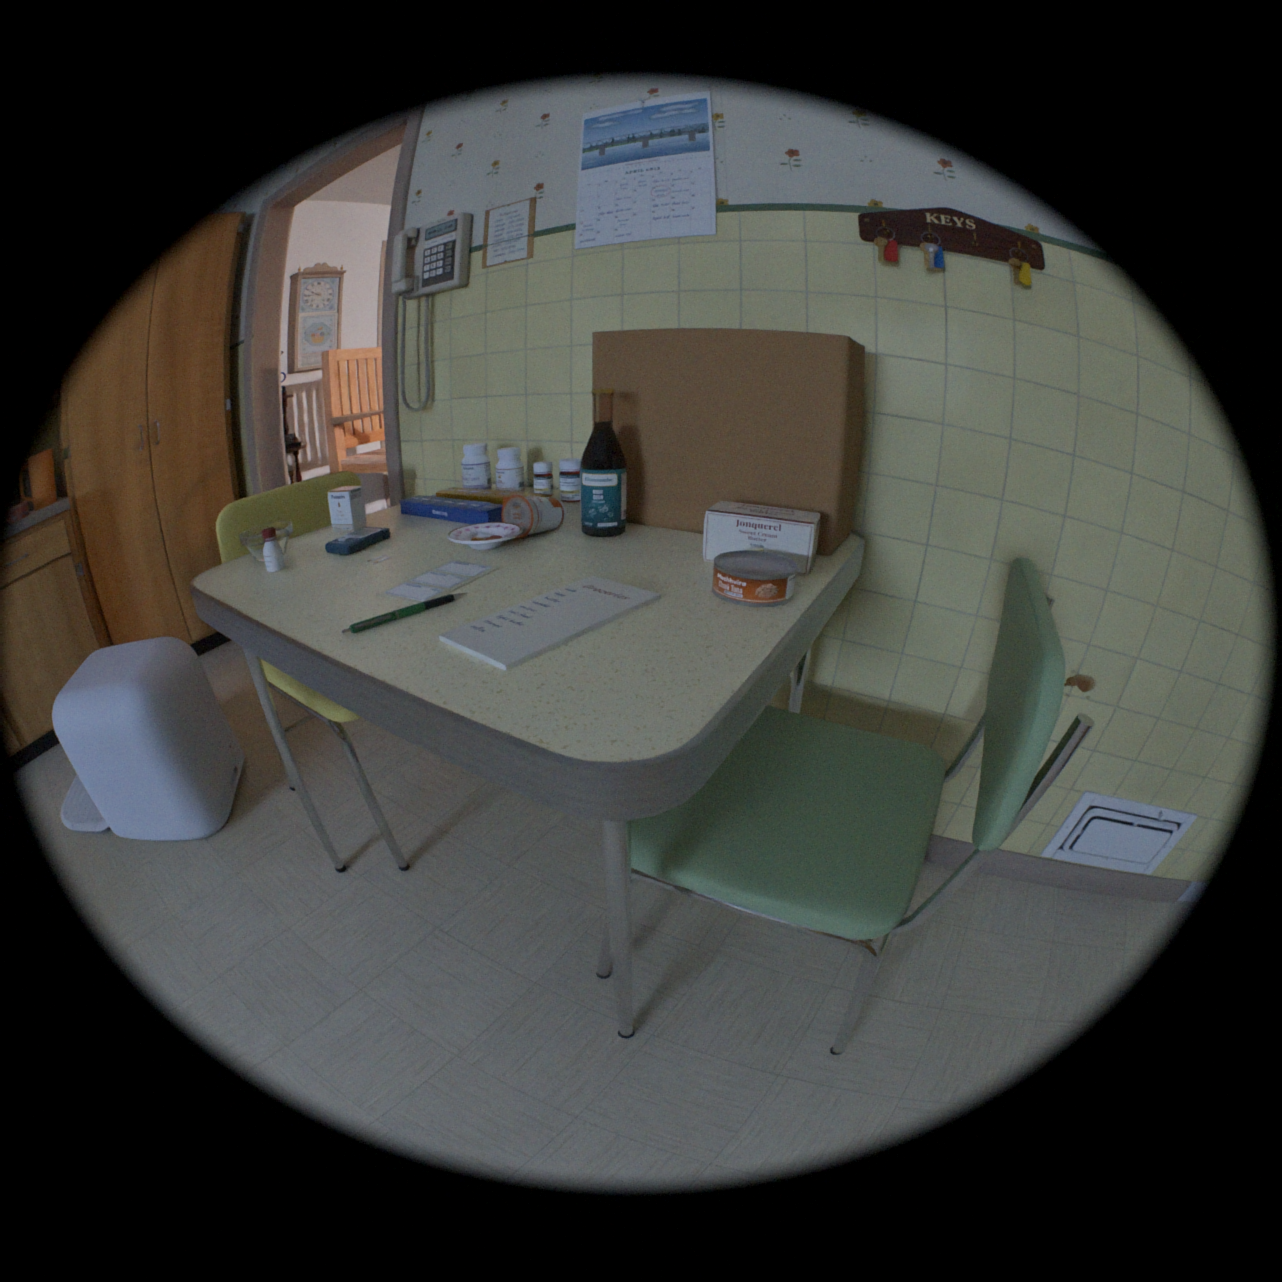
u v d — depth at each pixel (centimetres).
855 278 67.8
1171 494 55.4
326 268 199.9
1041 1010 61.7
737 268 75.9
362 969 80.4
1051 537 71.4
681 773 37.1
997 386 65.6
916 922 50.0
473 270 98.2
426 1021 71.8
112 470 127.0
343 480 111.7
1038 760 35.2
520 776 38.4
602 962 80.9
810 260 69.5
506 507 79.5
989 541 77.6
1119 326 47.7
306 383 232.8
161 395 133.4
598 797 36.0
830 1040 68.5
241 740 143.2
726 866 59.7
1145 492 58.4
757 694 46.4
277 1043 58.0
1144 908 75.7
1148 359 47.4
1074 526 68.4
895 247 59.4
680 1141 50.4
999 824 38.8
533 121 70.7
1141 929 70.2
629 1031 70.8
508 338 103.0
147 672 93.5
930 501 80.1
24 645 101.6
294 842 109.4
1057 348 56.6
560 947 91.4
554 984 83.1
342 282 212.0
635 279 84.9
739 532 66.9
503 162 80.0
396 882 103.2
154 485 146.2
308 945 83.0
